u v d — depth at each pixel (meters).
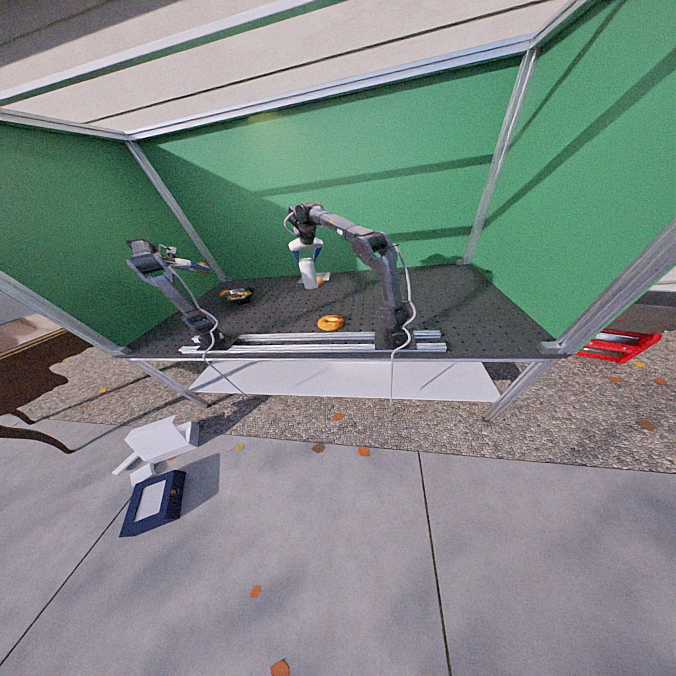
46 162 0.806
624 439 1.000
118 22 0.864
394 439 1.131
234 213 1.299
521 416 1.148
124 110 1.063
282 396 1.464
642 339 1.234
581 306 0.621
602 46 0.541
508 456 1.001
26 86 0.621
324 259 1.476
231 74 0.933
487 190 1.055
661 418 1.055
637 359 1.357
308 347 0.803
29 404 1.716
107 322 0.971
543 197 0.748
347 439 1.162
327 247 1.406
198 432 1.306
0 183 0.706
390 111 0.908
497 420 1.147
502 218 0.996
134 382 1.781
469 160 1.002
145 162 1.115
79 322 0.850
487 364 1.474
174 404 1.525
